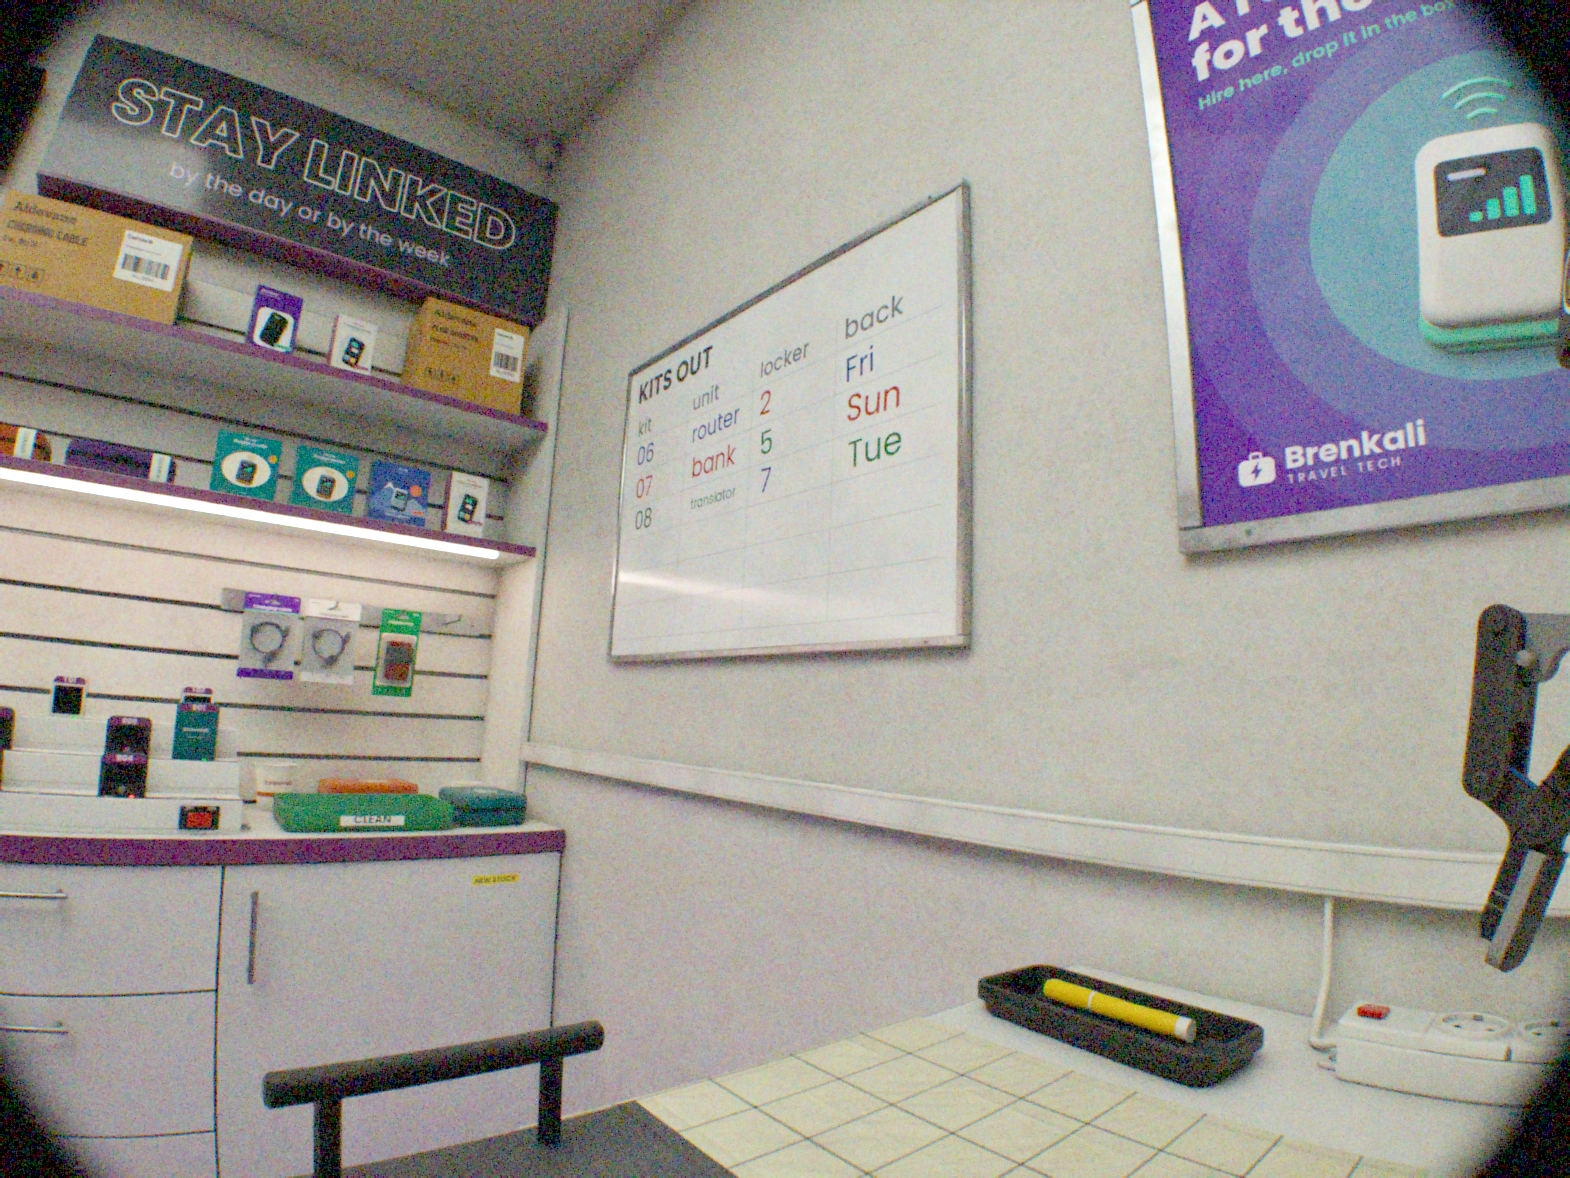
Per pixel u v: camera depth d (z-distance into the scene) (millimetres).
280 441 1530
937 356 961
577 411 1793
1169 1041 528
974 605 884
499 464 2000
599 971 1398
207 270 1612
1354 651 593
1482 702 216
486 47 1806
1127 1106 435
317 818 1319
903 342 1008
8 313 1236
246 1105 1150
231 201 1565
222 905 1176
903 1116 427
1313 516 615
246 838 1204
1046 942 761
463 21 1723
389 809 1394
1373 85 604
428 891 1387
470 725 1892
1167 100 760
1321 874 567
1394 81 589
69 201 1422
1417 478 563
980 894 827
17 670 1322
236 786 1313
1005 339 900
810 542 1095
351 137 1739
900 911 905
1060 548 811
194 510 1457
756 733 1148
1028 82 916
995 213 934
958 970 833
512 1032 1454
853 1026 933
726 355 1323
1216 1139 390
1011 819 785
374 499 1633
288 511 1486
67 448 1290
